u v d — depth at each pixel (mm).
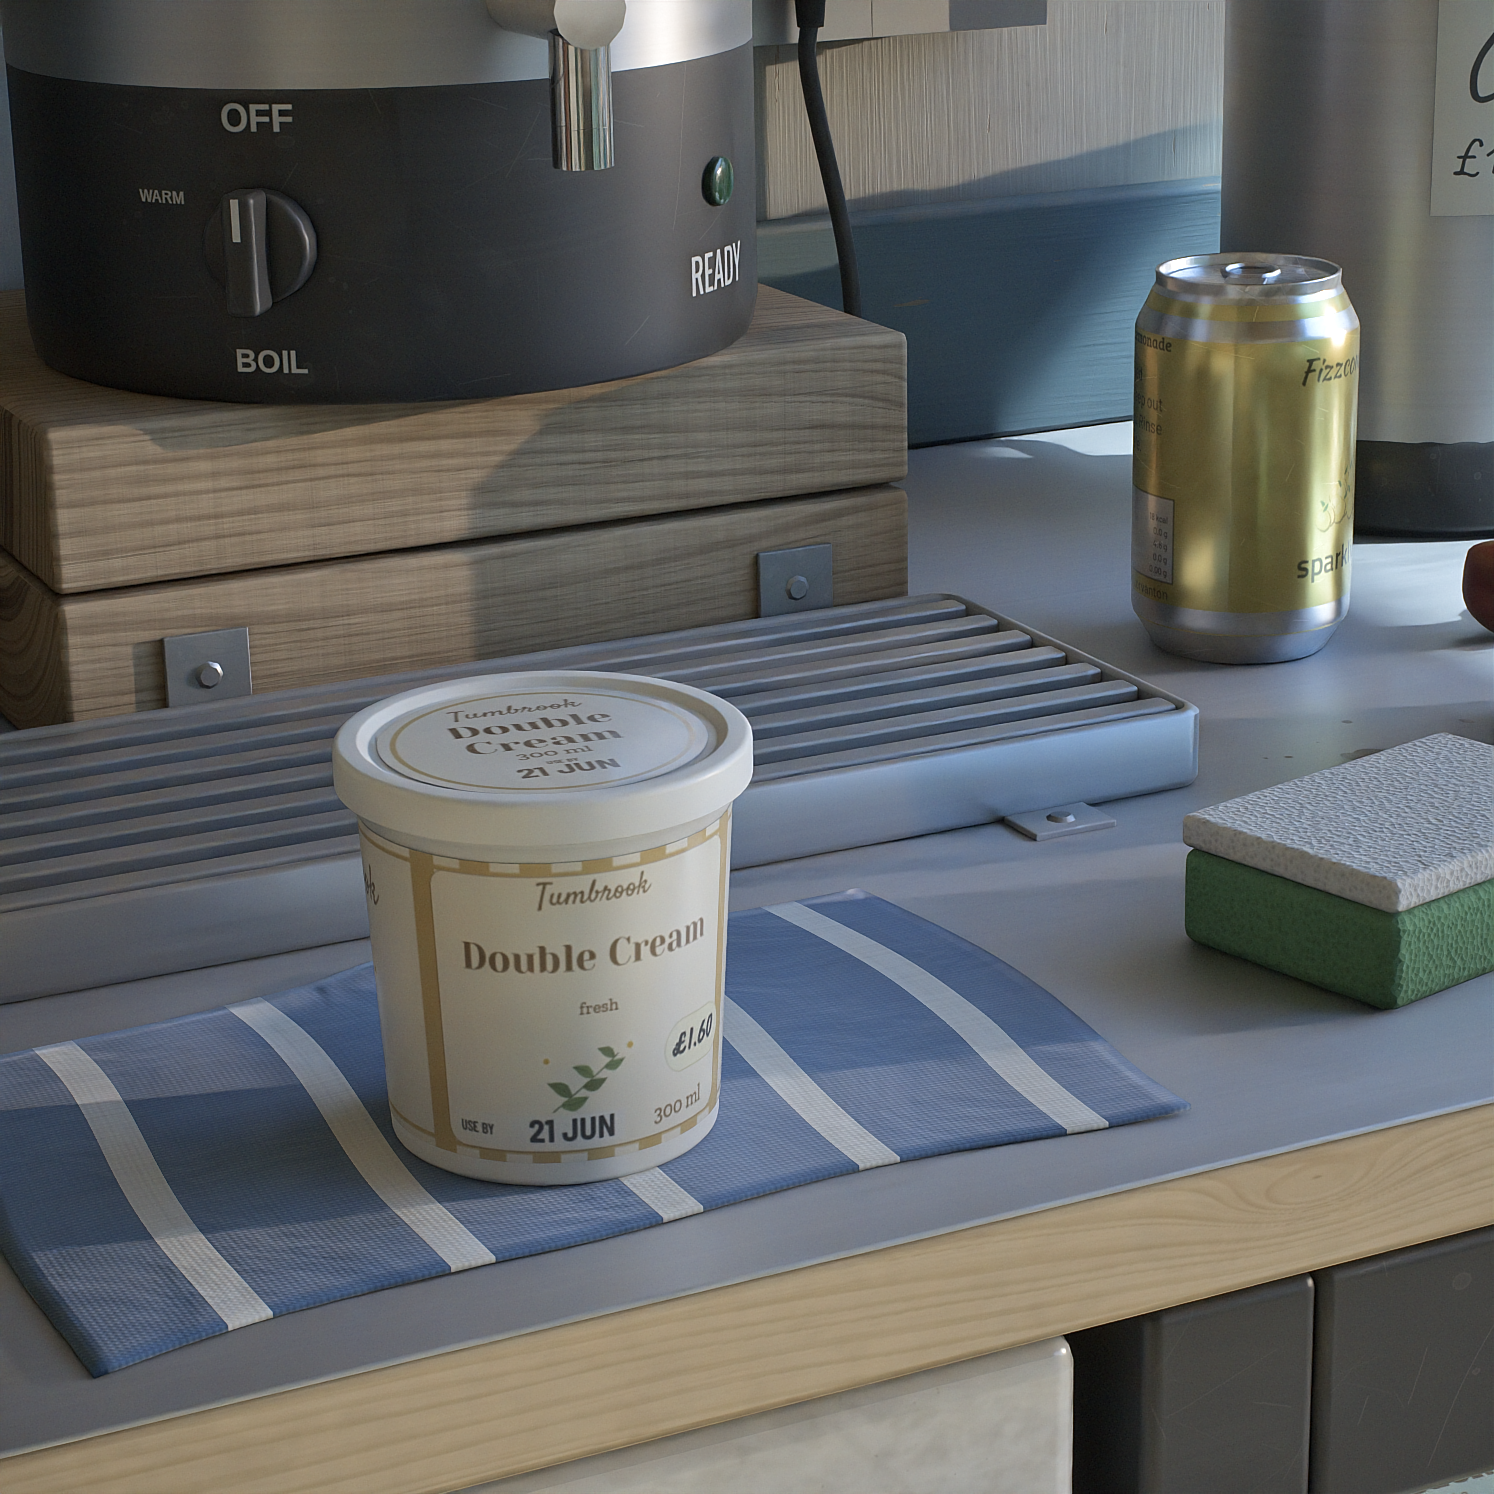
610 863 667
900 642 993
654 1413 657
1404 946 767
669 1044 689
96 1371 621
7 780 886
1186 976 796
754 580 1015
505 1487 693
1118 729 908
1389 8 1118
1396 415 1157
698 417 993
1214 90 1352
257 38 902
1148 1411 761
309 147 909
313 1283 653
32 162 964
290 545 948
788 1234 672
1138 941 818
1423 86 1122
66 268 959
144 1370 624
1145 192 1326
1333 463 1015
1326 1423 784
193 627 942
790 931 824
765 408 1002
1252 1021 770
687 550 1003
